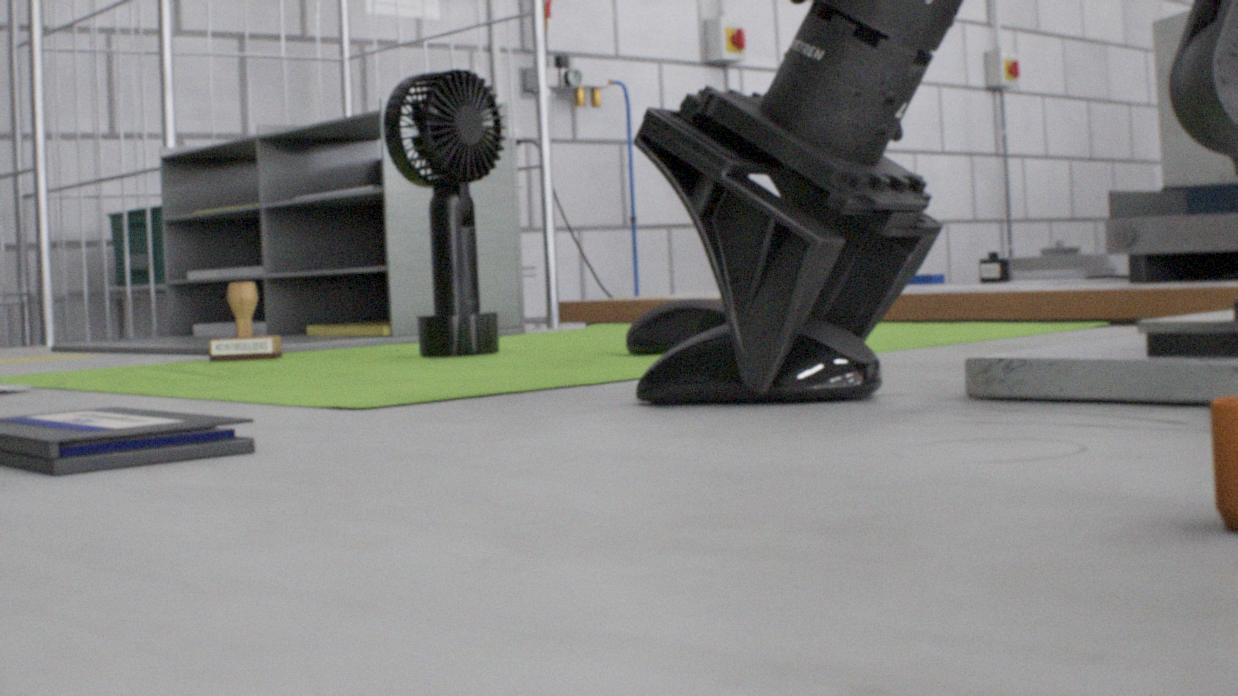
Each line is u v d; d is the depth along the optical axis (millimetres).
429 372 994
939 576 292
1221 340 559
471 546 356
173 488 483
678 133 649
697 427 593
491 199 1548
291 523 402
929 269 4987
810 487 419
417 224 1493
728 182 636
